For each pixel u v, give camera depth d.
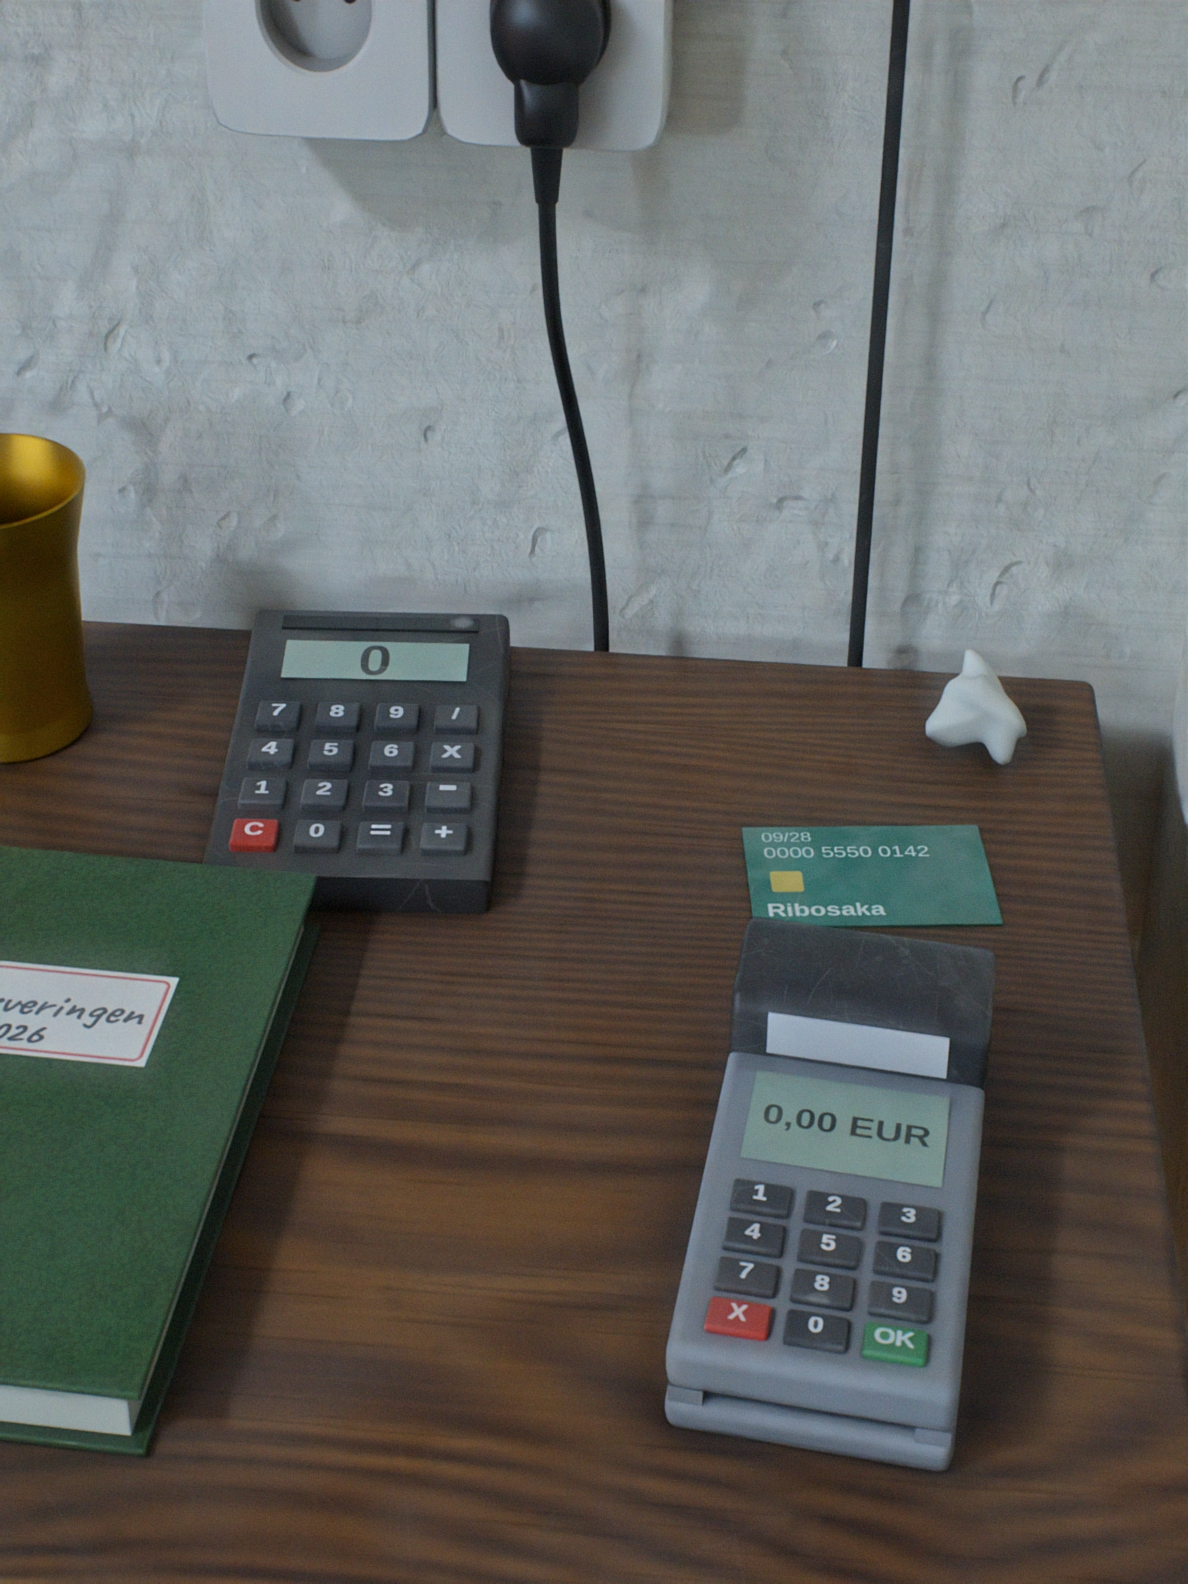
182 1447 0.662
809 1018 0.738
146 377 0.985
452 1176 0.746
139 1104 0.738
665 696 0.959
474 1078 0.781
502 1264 0.717
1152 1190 0.744
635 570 1.004
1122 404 0.955
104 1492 0.650
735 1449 0.663
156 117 0.938
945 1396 0.644
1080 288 0.935
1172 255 0.926
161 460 1.000
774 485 0.981
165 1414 0.671
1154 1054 1.007
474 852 0.854
